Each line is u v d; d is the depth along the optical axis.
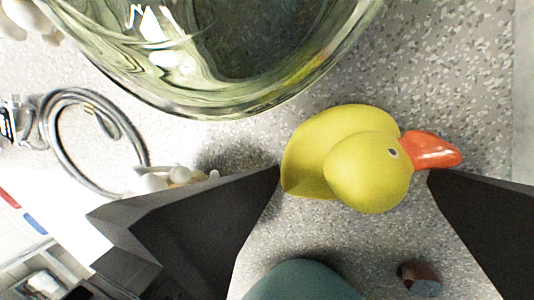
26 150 0.212
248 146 0.150
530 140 0.111
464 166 0.122
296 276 0.142
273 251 0.195
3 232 1.333
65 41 0.145
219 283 0.067
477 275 0.155
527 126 0.110
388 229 0.155
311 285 0.130
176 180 0.112
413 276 0.152
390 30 0.102
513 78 0.099
